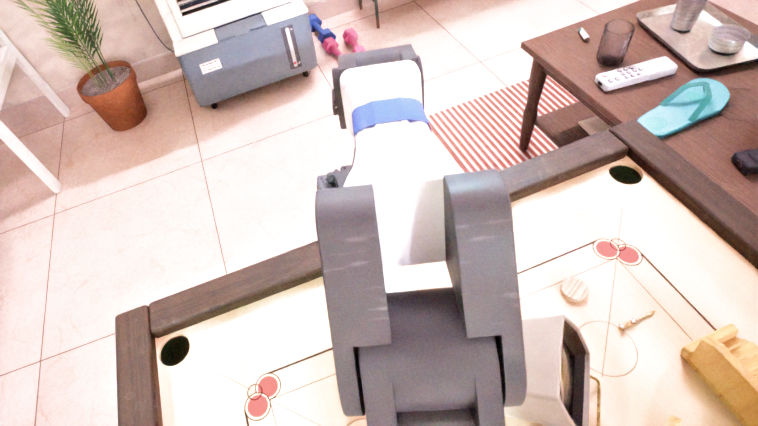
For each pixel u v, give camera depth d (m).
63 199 1.861
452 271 0.239
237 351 0.606
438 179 0.234
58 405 1.289
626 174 0.708
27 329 1.478
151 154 1.945
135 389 0.577
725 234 0.575
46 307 1.522
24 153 1.748
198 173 1.814
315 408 0.541
